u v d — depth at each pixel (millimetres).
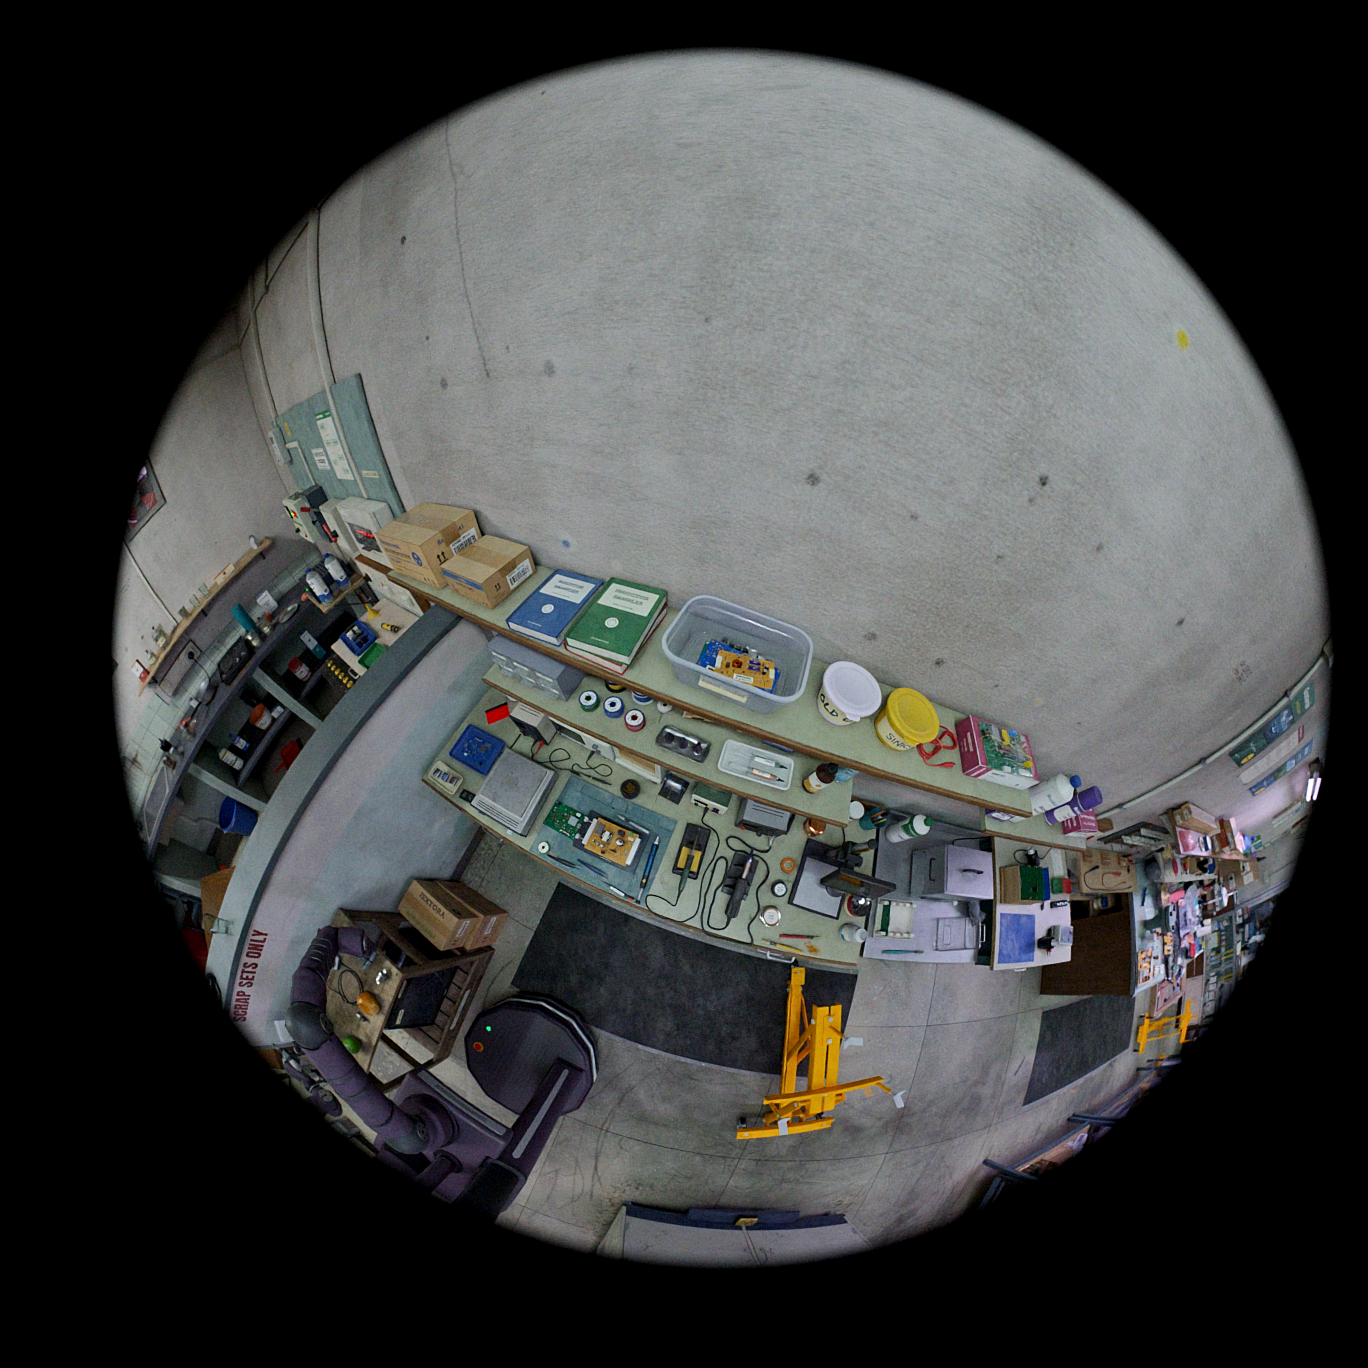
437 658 916
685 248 212
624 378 360
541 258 222
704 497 477
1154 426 139
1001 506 329
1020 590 396
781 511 457
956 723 607
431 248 168
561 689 775
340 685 1260
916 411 294
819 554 490
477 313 285
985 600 435
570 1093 504
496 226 167
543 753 1082
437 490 613
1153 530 220
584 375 364
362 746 655
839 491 406
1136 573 273
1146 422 145
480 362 356
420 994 647
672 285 252
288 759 1139
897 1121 577
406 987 598
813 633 615
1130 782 568
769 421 364
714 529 515
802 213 157
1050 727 561
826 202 139
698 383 348
